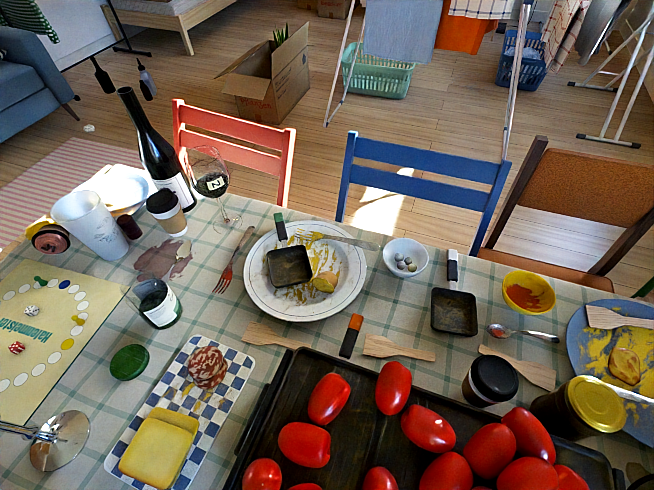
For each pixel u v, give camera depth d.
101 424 0.532
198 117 1.033
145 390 0.564
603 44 3.267
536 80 2.613
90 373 0.583
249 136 0.987
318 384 0.442
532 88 2.671
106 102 2.652
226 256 0.741
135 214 0.826
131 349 0.597
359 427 0.443
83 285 0.692
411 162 0.903
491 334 0.617
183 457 0.485
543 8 3.573
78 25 3.016
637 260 1.636
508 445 0.383
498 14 1.605
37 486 0.482
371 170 0.945
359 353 0.601
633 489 0.467
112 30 3.285
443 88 2.742
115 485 0.482
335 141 2.288
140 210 0.835
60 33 2.899
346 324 0.636
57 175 2.080
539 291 0.652
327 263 0.717
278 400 0.464
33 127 2.435
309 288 0.678
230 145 1.025
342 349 0.548
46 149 2.262
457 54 3.154
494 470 0.380
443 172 0.888
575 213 0.946
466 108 2.542
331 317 0.646
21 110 2.098
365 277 0.703
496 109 2.529
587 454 0.421
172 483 0.471
